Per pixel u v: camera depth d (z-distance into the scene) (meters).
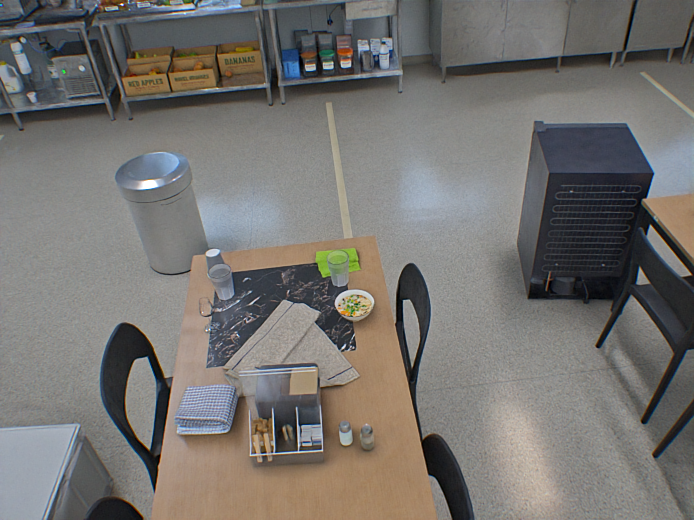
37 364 3.124
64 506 2.153
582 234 2.971
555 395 2.790
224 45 5.573
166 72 5.166
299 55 5.539
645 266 2.442
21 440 2.255
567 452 2.556
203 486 1.730
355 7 4.906
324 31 5.470
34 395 2.963
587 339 3.046
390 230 3.858
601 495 2.396
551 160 2.845
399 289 2.507
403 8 5.614
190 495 1.710
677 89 5.233
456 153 4.570
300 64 5.571
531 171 3.195
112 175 4.613
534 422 2.683
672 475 2.443
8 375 3.075
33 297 3.545
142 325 3.309
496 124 4.899
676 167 4.251
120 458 2.657
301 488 1.709
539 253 3.071
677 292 2.254
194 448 1.831
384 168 4.457
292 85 5.747
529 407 2.747
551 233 2.983
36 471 2.148
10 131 5.342
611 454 2.536
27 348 3.219
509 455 2.563
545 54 5.449
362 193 4.212
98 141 5.076
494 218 3.896
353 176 4.395
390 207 4.059
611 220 2.902
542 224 2.953
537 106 5.113
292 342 2.132
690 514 2.311
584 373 2.879
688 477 2.431
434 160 4.507
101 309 3.430
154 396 2.919
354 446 1.806
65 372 3.071
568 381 2.848
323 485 1.712
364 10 4.893
